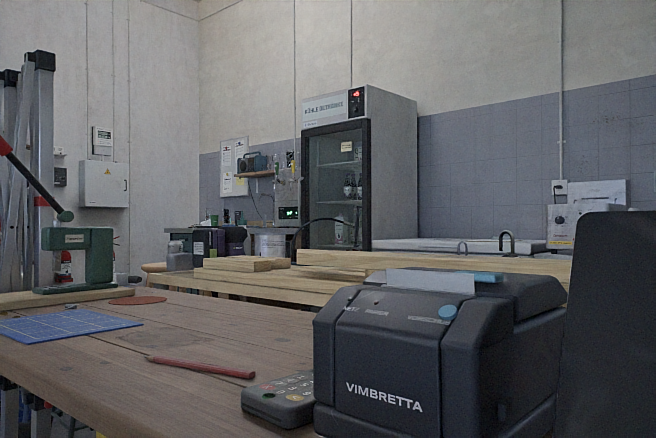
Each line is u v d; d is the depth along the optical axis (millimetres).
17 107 1548
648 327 321
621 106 2779
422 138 3609
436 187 3529
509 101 3189
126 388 526
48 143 1471
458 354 312
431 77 3566
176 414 452
